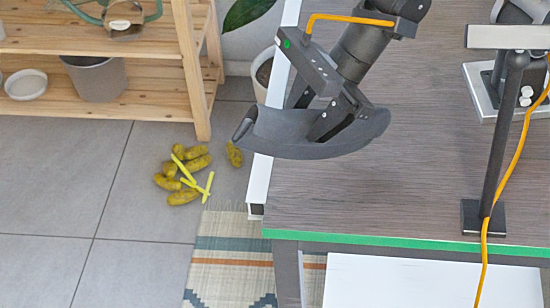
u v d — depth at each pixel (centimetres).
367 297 184.1
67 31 237.5
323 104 129.7
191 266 220.0
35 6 246.9
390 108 128.3
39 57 270.7
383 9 99.5
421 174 118.3
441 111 127.2
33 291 217.5
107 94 251.3
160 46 230.6
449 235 110.4
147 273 219.7
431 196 115.3
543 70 119.3
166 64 265.1
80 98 255.5
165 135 256.2
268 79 241.5
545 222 111.2
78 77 244.6
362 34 100.7
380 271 188.8
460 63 135.0
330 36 141.6
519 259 112.6
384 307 182.1
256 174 120.3
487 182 104.9
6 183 245.3
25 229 232.5
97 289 216.9
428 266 189.2
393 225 112.1
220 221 230.3
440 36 140.1
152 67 264.3
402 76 133.4
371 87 131.9
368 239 111.8
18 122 263.7
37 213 236.4
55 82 261.4
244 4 218.6
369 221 112.7
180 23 218.6
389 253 115.3
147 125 259.8
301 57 99.7
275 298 211.6
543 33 86.2
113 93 252.5
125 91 256.8
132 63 266.2
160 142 254.2
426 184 116.9
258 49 266.2
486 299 182.3
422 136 123.7
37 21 241.5
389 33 99.4
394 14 98.0
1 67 268.0
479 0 146.7
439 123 125.4
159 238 227.8
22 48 232.9
